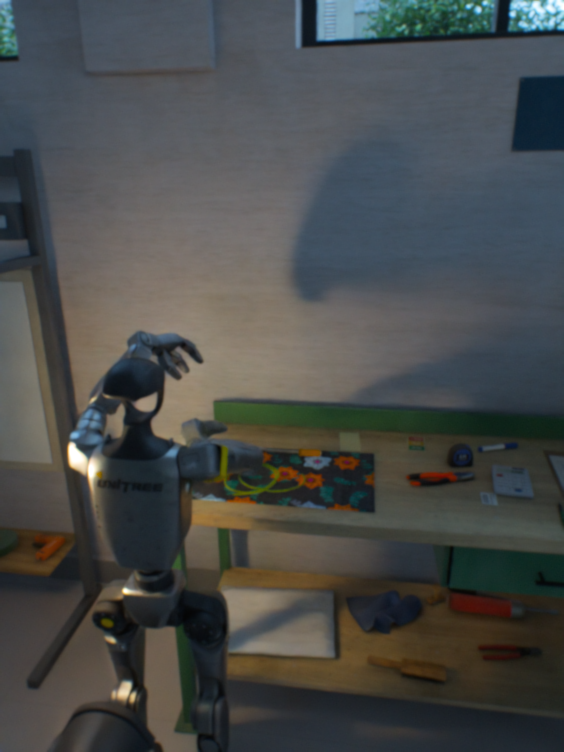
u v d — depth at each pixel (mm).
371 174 1718
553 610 1895
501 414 1847
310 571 2247
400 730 1754
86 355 2071
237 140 1743
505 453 1751
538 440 1837
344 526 1397
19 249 1970
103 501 1180
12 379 1996
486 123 1627
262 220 1813
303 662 1742
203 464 1165
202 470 1162
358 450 1780
